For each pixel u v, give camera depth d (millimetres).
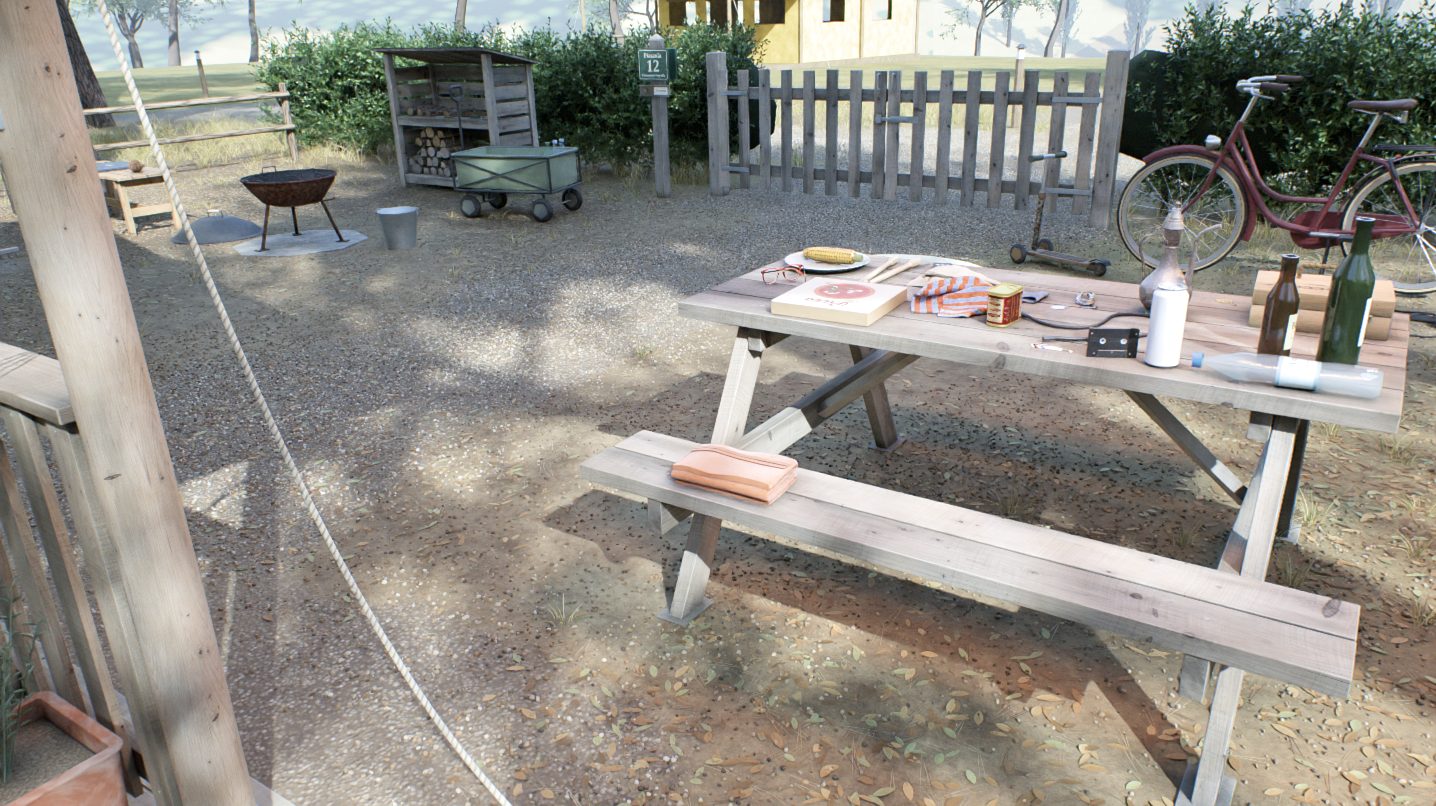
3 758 1676
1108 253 6149
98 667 1811
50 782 1639
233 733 1731
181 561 1589
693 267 6125
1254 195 5293
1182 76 6763
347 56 11016
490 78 8380
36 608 1886
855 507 2161
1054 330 2308
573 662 2400
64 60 1336
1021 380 4112
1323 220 5212
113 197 8320
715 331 4873
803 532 2092
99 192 1404
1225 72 6570
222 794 1728
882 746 2096
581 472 2415
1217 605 1785
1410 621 2464
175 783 1808
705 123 9059
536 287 5758
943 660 2362
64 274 1387
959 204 7816
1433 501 2980
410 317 5251
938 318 2422
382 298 5629
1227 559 1996
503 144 8661
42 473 1674
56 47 1320
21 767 1726
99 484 1509
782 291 2696
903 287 2566
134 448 1496
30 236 1369
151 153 11746
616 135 9505
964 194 7238
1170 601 1791
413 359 4597
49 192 1348
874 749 2087
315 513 1303
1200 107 6815
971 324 2369
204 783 1707
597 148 9745
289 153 12120
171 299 5731
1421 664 2306
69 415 1508
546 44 9707
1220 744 1914
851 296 2499
